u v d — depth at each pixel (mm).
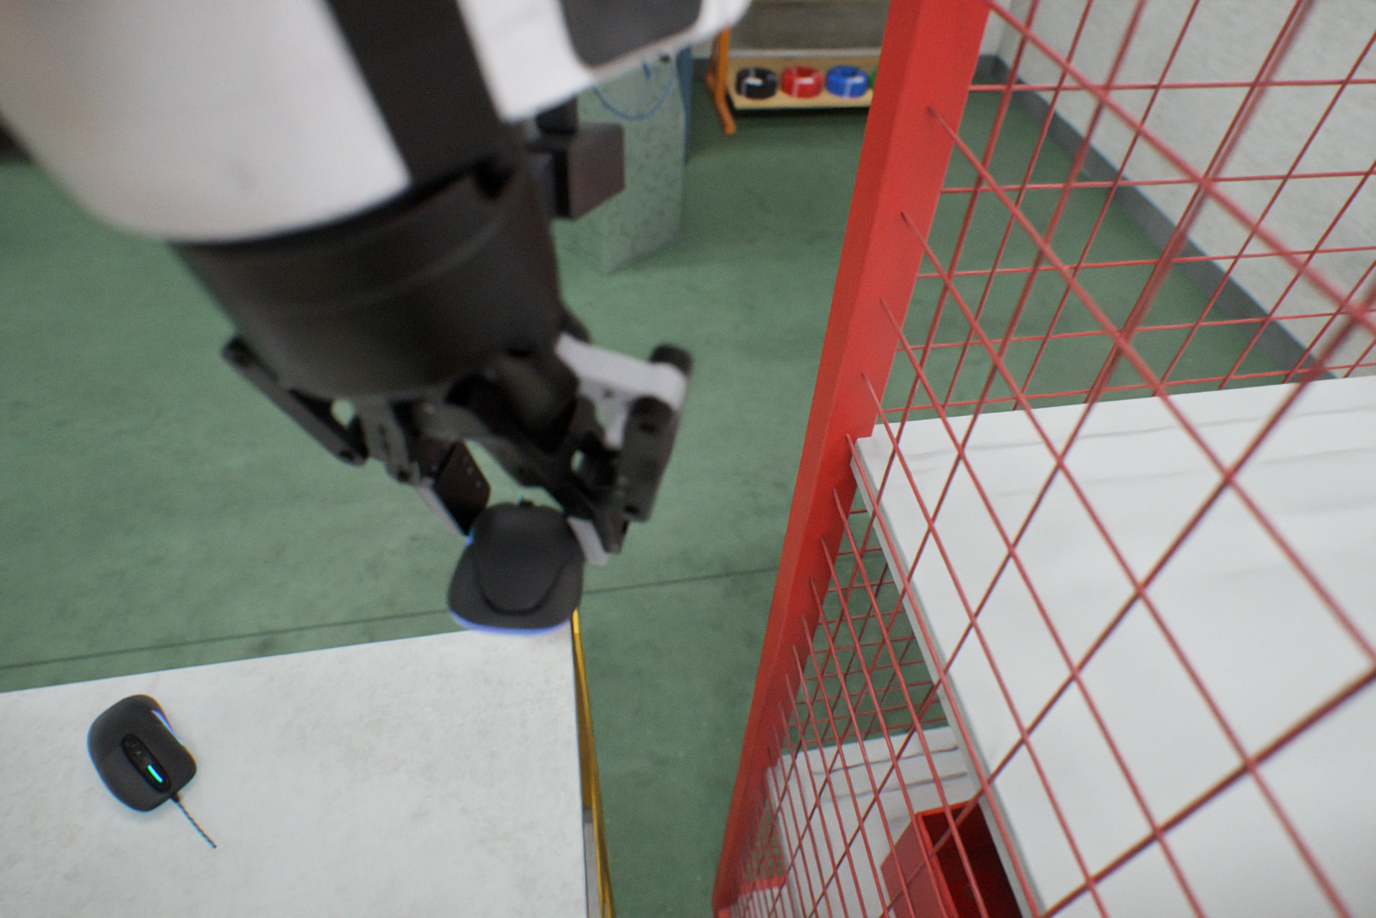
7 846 467
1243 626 390
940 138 335
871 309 396
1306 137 2141
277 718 526
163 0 101
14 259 2305
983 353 2251
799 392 2095
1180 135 2578
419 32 119
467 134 134
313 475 1810
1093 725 350
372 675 551
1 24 102
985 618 385
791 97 3103
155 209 125
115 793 478
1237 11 2322
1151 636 383
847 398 439
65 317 2140
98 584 1587
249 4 105
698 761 1409
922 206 358
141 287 2247
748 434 1978
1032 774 333
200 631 1528
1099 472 457
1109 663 372
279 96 115
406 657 562
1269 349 2307
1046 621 269
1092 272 2574
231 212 125
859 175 370
